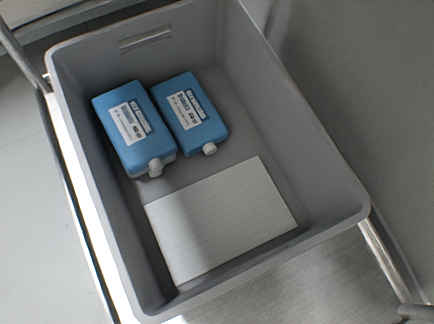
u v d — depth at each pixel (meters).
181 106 0.571
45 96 0.617
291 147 0.491
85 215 0.535
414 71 0.402
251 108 0.576
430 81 0.383
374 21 0.431
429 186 0.455
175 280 0.493
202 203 0.538
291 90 0.431
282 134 0.502
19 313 0.608
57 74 0.436
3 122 0.763
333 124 0.635
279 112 0.483
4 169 0.719
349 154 0.625
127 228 0.449
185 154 0.554
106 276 0.501
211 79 0.632
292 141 0.481
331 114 0.628
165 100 0.576
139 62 0.548
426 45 0.365
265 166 0.568
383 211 0.593
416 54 0.386
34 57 0.833
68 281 0.636
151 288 0.429
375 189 0.591
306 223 0.533
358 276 0.507
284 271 0.508
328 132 0.663
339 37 0.516
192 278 0.495
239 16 0.482
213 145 0.553
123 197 0.529
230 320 0.482
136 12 0.892
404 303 0.486
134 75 0.570
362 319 0.482
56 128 0.592
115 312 0.481
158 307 0.393
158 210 0.532
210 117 0.565
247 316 0.484
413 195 0.497
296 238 0.468
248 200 0.541
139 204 0.539
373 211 0.610
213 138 0.553
